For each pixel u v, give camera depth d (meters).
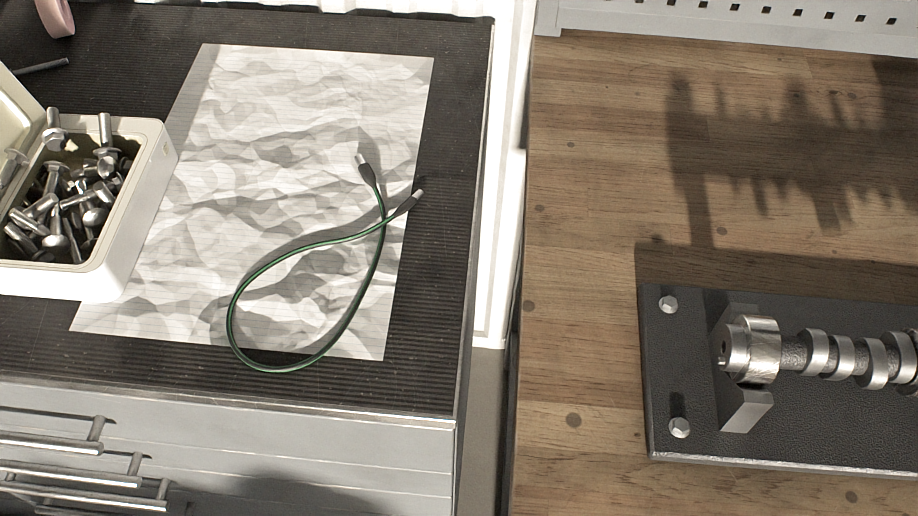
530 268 0.685
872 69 0.864
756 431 0.573
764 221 0.721
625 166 0.763
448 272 0.681
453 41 0.883
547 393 0.609
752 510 0.552
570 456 0.577
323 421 0.626
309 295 0.664
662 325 0.631
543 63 0.860
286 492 0.830
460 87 0.834
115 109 0.809
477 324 1.599
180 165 0.759
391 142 0.780
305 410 0.608
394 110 0.810
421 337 0.640
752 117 0.810
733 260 0.692
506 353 1.535
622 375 0.620
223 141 0.780
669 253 0.696
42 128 0.722
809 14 0.816
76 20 0.907
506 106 1.047
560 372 0.621
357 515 0.885
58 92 0.826
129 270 0.671
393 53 0.869
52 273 0.619
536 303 0.662
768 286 0.675
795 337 0.543
